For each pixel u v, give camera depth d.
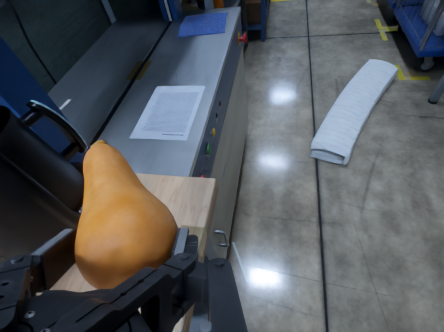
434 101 1.678
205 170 0.731
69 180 0.355
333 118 1.578
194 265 0.130
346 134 1.483
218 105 0.843
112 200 0.160
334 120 1.562
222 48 0.945
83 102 0.845
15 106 0.467
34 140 0.312
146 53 1.000
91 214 0.157
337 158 1.508
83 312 0.084
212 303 0.099
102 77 0.930
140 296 0.096
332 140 1.453
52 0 1.036
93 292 0.108
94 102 0.837
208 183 0.428
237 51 1.139
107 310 0.085
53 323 0.089
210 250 0.589
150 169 0.624
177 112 0.745
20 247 0.304
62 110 0.833
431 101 1.681
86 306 0.086
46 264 0.138
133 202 0.160
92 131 0.745
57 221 0.320
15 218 0.282
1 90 0.442
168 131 0.699
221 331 0.086
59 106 0.850
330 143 1.453
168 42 1.034
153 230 0.153
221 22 1.080
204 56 0.926
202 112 0.732
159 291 0.106
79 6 1.173
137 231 0.148
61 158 0.358
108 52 1.050
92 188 0.175
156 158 0.644
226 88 0.952
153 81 0.868
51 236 0.321
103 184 0.173
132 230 0.147
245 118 1.528
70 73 0.982
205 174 0.733
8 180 0.263
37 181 0.309
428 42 1.781
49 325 0.089
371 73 1.793
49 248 0.142
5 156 0.274
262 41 2.495
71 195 0.356
